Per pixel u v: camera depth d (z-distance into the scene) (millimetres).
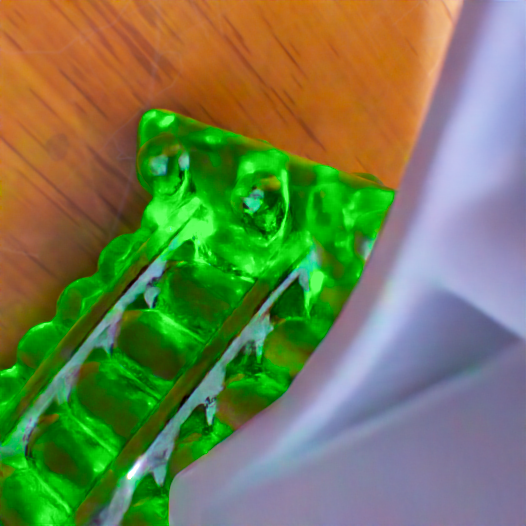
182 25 162
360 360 54
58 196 159
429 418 67
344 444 77
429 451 67
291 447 79
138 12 157
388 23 185
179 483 110
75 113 157
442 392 65
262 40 171
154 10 159
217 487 97
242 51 170
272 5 170
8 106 150
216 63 168
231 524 97
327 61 180
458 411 64
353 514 77
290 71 176
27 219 158
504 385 60
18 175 155
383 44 186
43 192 158
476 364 61
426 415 67
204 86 168
